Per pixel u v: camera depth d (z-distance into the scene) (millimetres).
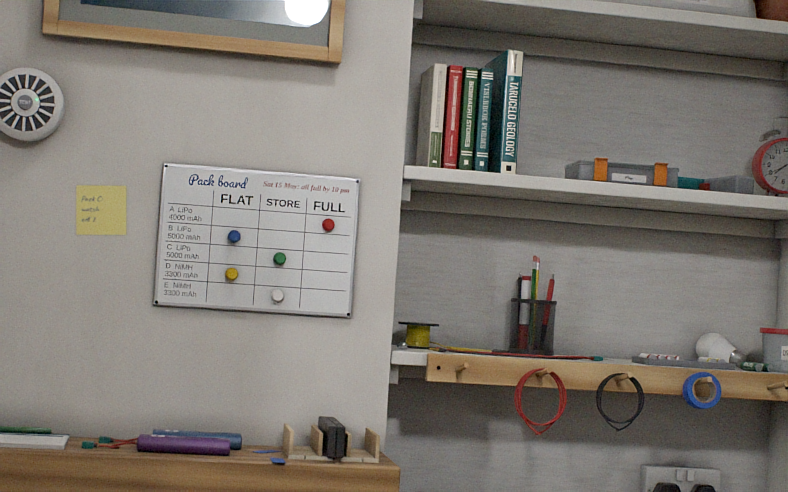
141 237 1969
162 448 1827
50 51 1950
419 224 2289
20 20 1942
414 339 2191
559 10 2103
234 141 1996
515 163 2113
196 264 1975
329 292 2010
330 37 1997
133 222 1968
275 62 2009
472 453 2300
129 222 1967
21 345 1936
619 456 2349
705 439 2378
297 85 2015
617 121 2357
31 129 1902
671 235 2372
